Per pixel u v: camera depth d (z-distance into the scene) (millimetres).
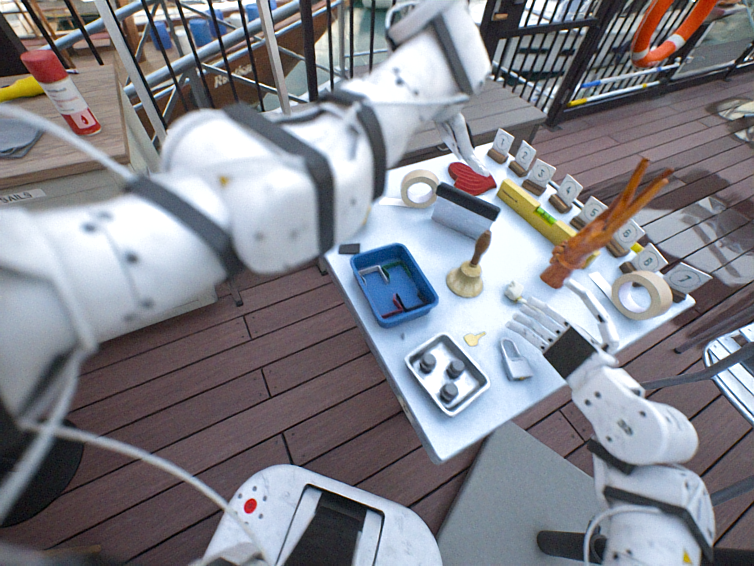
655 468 406
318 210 258
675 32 2404
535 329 591
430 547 717
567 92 2372
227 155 237
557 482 1079
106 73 1062
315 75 1495
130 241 202
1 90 901
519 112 1539
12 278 163
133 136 1032
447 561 945
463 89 349
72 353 214
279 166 237
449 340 604
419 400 559
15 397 181
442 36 325
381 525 789
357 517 740
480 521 1005
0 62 1042
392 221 820
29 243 167
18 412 197
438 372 586
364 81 313
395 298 677
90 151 211
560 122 2659
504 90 1673
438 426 536
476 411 553
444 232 806
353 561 547
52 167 768
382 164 319
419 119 342
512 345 631
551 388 584
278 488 767
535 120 1525
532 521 1012
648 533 359
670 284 708
